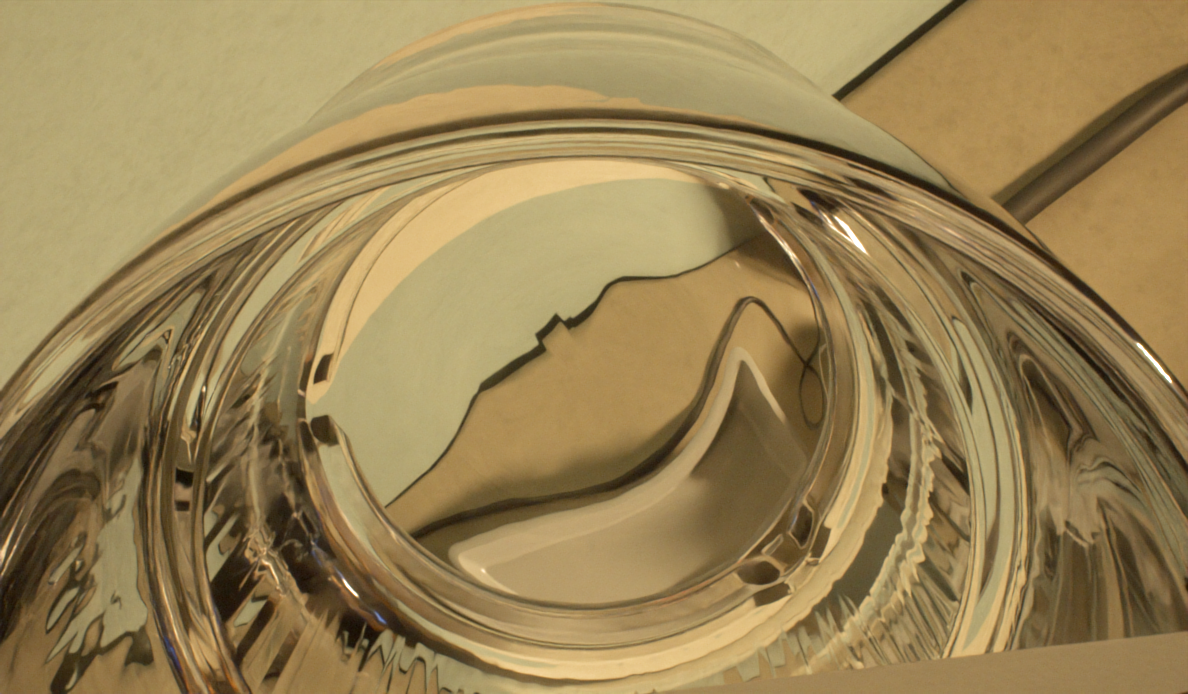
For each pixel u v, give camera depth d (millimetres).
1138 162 669
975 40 684
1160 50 681
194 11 503
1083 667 146
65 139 503
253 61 524
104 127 508
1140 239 661
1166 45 682
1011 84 679
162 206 535
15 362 536
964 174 669
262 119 538
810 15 653
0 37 474
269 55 527
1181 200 664
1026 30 685
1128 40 683
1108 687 144
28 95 488
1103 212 664
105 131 509
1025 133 673
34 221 512
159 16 498
